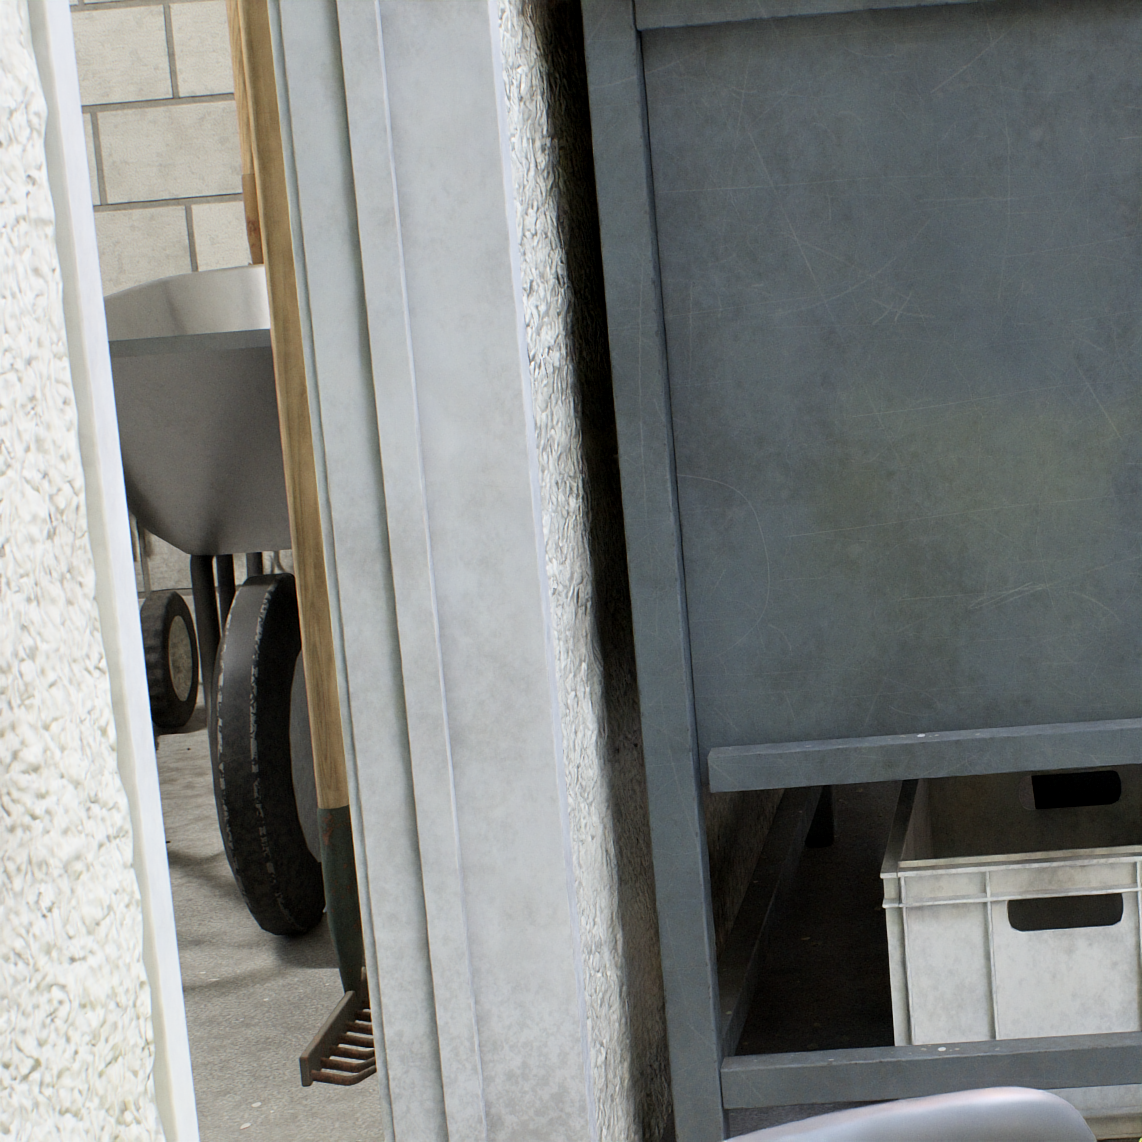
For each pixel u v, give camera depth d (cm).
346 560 226.3
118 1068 130.1
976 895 254.4
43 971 122.0
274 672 322.5
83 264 130.1
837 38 236.2
